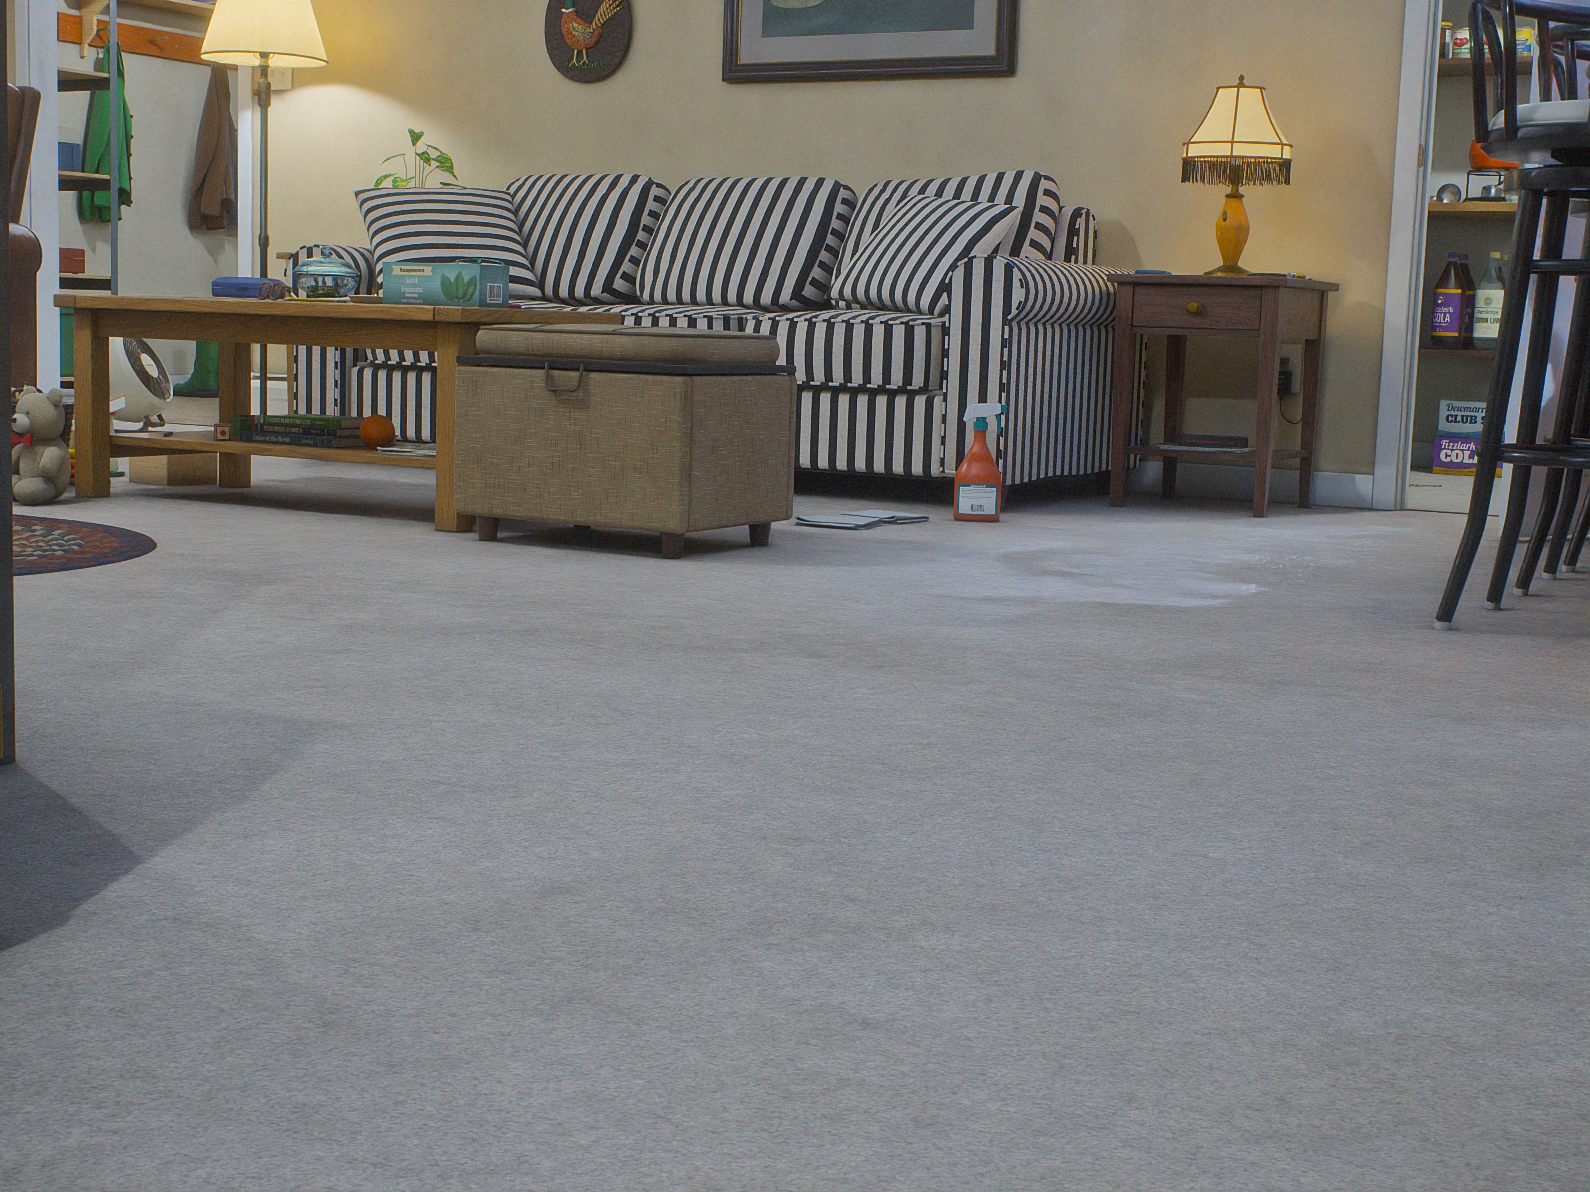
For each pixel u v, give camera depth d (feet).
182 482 17.139
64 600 10.383
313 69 24.058
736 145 21.558
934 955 4.995
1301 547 15.139
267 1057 4.168
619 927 5.137
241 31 22.544
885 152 20.777
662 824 6.199
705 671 8.925
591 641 9.643
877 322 17.355
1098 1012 4.617
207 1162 3.649
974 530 15.586
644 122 22.049
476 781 6.684
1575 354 12.520
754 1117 3.940
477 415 13.524
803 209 19.772
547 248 20.677
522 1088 4.048
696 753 7.230
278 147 24.406
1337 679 9.278
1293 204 18.929
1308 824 6.479
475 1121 3.875
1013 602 11.533
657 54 21.900
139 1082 4.012
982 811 6.505
